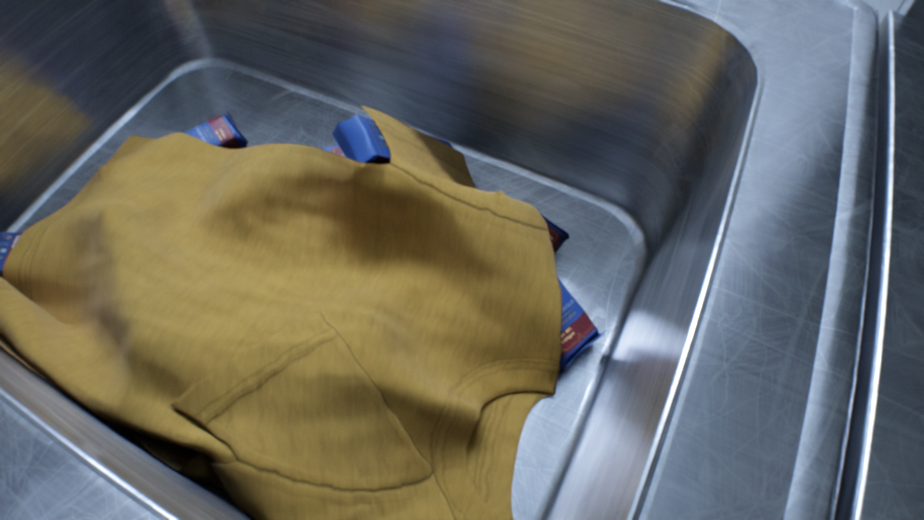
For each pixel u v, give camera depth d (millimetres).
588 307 411
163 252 372
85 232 383
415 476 338
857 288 219
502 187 468
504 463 350
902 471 180
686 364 204
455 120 472
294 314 355
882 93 297
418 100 474
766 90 282
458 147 488
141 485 194
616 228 448
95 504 172
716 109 340
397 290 382
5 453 179
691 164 371
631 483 193
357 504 316
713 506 176
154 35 503
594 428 320
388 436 336
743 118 290
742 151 262
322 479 313
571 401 374
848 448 196
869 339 214
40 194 454
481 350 374
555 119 426
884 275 224
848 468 190
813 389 197
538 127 439
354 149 375
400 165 377
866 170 253
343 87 503
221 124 470
